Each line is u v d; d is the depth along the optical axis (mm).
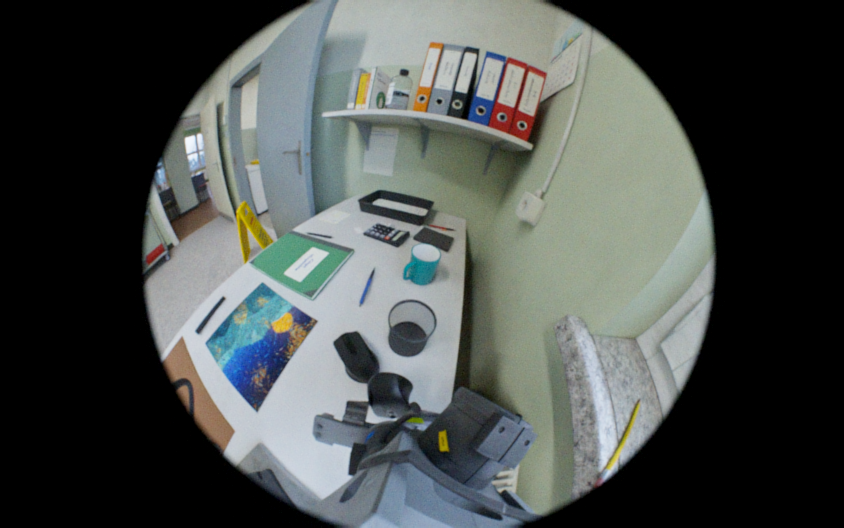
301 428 118
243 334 184
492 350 449
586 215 223
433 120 463
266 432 80
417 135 718
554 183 347
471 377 499
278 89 371
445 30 290
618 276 135
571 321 171
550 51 224
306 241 451
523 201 443
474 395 65
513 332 381
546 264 334
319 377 201
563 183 306
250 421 77
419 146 755
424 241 600
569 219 276
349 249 470
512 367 315
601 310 152
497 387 328
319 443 110
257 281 295
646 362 95
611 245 157
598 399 76
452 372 269
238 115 615
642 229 99
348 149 812
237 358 143
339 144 795
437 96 391
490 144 674
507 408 248
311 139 778
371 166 866
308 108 431
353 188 977
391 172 872
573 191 266
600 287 166
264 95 411
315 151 835
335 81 519
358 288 384
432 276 432
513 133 419
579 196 246
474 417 54
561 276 271
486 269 794
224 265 902
